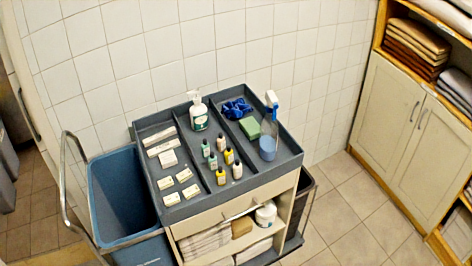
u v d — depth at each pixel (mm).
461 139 1140
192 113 1128
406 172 1629
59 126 1036
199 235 1093
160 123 1224
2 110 1966
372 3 1497
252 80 1408
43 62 864
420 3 1215
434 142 1349
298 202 1296
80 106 1046
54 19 806
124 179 1252
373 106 1807
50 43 844
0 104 1927
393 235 1643
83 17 865
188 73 1219
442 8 1079
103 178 1189
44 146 1094
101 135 1169
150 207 1427
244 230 1240
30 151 2320
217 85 1329
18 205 1838
